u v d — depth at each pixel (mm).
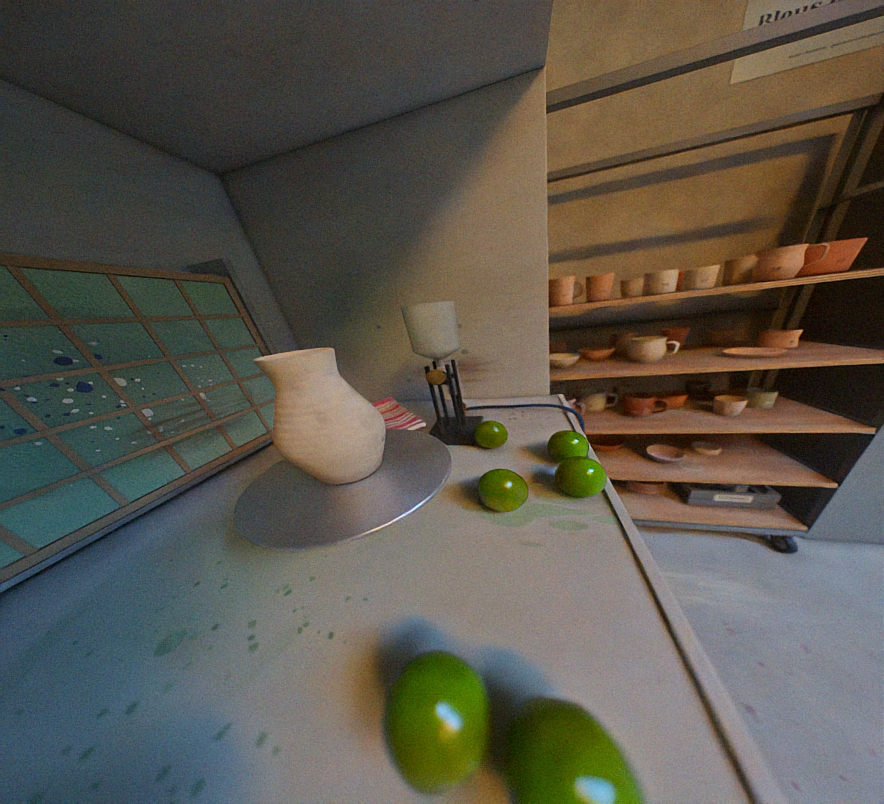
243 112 429
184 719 171
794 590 799
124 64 337
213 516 369
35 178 355
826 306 825
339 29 327
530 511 306
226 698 179
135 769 153
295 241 619
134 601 257
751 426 742
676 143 719
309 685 180
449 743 118
